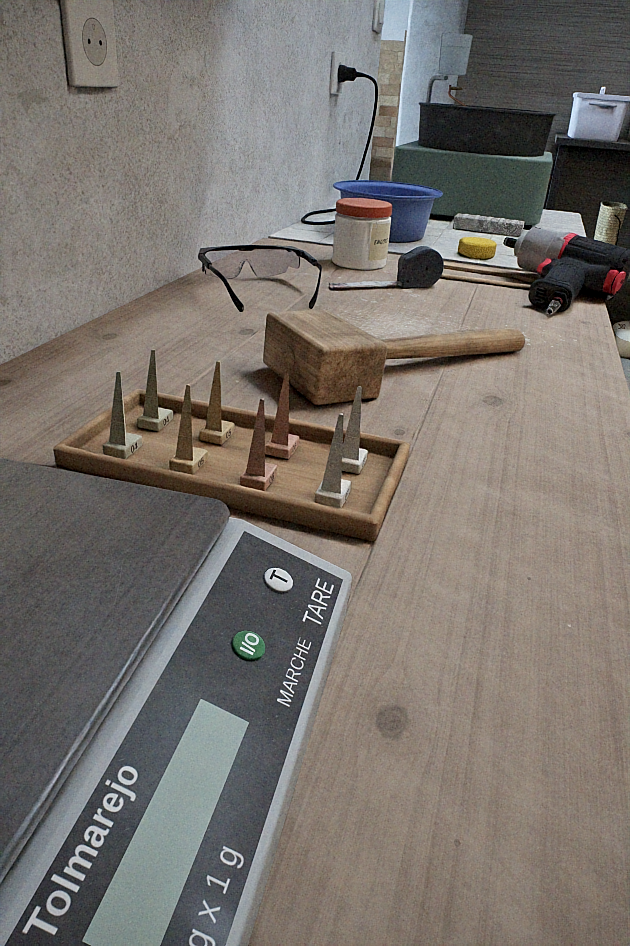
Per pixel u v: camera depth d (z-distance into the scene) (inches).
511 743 11.84
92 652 9.61
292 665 11.07
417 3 117.92
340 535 17.07
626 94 122.01
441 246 49.87
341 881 9.59
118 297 32.64
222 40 37.08
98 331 29.31
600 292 38.56
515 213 57.64
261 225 48.44
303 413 23.21
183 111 34.74
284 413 19.62
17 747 8.17
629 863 10.02
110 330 29.51
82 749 8.36
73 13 24.90
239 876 8.13
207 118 37.37
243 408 23.29
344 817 10.46
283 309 33.65
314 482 18.84
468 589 15.49
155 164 33.27
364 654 13.53
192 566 11.47
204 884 7.91
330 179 62.42
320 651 11.58
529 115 55.44
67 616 10.21
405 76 124.53
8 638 9.74
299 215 56.06
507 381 26.93
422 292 38.04
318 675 11.15
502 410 24.41
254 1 39.79
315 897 9.38
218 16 36.07
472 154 56.51
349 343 23.07
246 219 45.61
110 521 12.43
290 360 24.21
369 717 12.18
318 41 51.69
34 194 25.54
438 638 14.05
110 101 28.76
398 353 26.31
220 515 12.81
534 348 30.69
